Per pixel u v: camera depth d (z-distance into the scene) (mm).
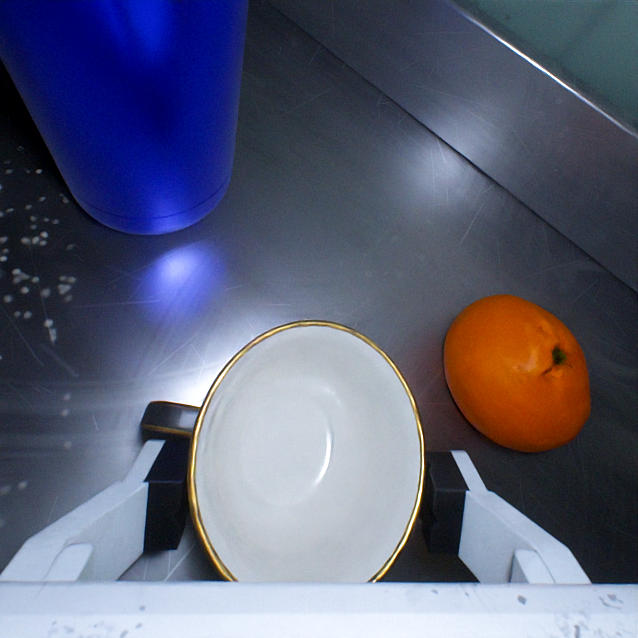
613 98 223
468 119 247
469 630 64
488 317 162
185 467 103
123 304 161
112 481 132
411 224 224
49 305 154
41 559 75
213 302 171
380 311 191
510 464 170
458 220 236
